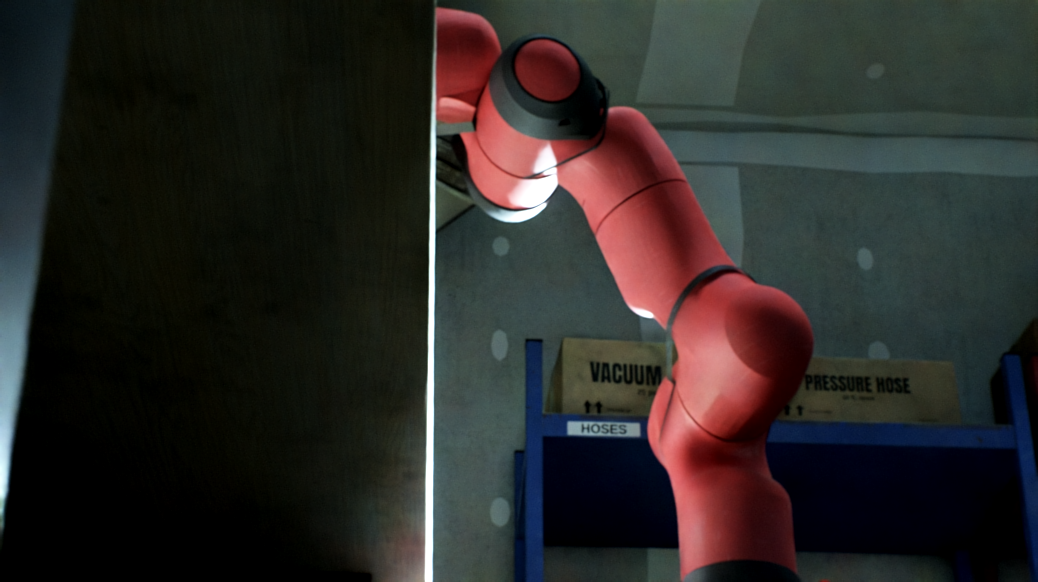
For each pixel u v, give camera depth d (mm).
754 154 4005
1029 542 3094
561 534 3491
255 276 1151
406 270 1143
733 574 1620
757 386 1671
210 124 1016
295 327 1204
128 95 994
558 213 3910
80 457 1368
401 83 984
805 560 3551
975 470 3246
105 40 955
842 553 3562
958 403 3259
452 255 3848
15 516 1459
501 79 1764
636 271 1781
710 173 3975
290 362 1244
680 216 1784
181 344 1224
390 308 1182
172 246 1122
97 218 1096
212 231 1107
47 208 1088
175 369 1253
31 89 250
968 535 3482
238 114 1008
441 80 1820
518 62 1764
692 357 1715
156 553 1519
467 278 3822
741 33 3749
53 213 1092
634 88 3906
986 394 3744
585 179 1823
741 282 1724
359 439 1340
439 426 3655
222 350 1230
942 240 3919
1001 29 3733
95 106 1003
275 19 940
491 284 3818
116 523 1469
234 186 1067
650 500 3360
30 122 250
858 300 3838
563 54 1775
